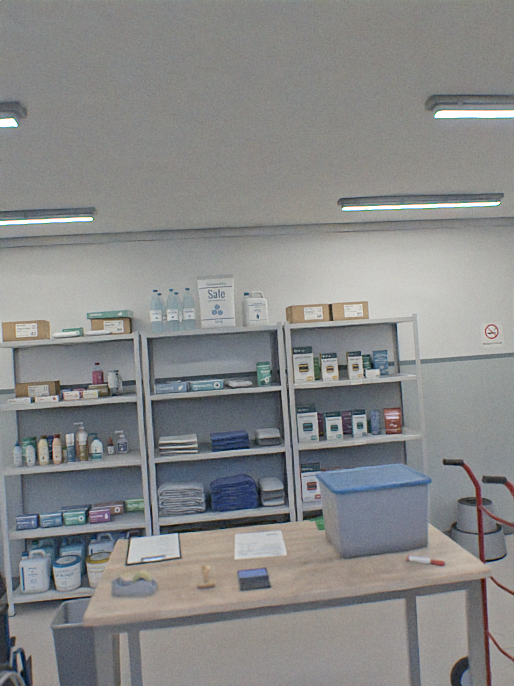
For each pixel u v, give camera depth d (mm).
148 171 2857
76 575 3722
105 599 1830
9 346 3674
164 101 2079
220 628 3285
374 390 4402
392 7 1577
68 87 1915
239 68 1873
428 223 4459
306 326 3890
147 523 3719
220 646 3078
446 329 4489
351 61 1874
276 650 2998
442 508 4436
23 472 3639
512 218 4545
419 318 4465
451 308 4500
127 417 4175
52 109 2074
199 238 4282
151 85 1948
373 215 4194
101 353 4169
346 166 2994
